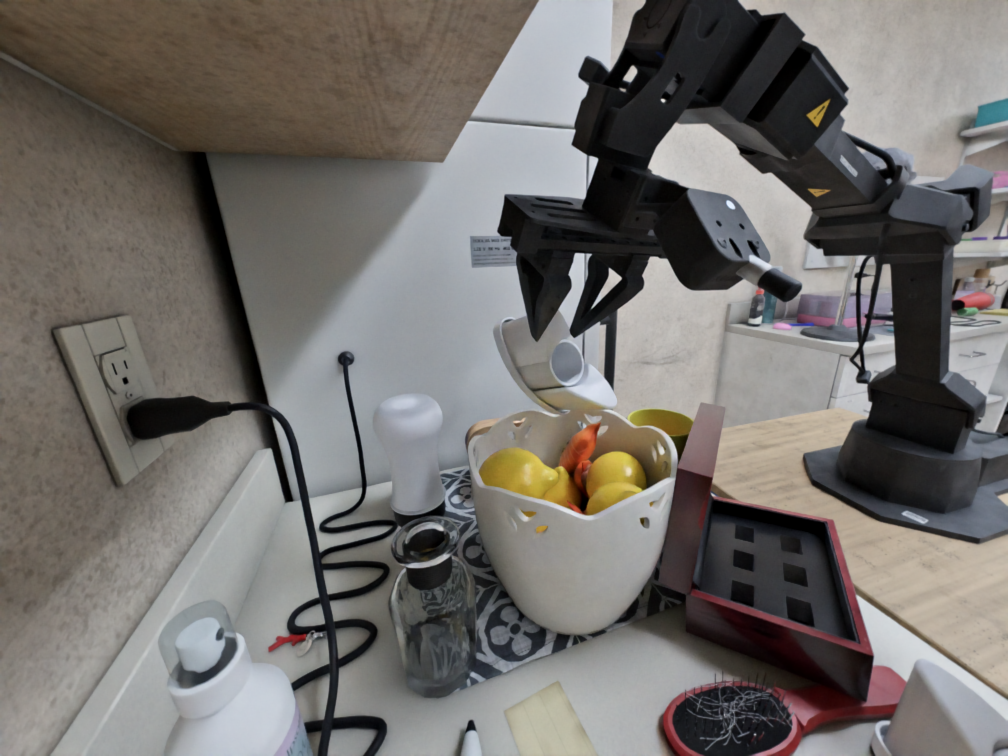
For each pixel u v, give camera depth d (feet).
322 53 0.728
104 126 0.969
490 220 1.760
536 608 1.011
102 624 0.765
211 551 1.077
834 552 1.115
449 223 1.704
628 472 1.156
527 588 0.971
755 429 2.340
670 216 0.630
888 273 6.180
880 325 4.787
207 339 1.354
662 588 1.217
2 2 0.563
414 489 1.267
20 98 0.741
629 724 0.874
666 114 0.671
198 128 1.090
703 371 5.415
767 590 1.069
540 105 1.693
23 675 0.607
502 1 0.600
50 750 0.633
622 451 1.342
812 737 0.839
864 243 1.140
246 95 0.894
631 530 0.873
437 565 0.869
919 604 1.165
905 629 1.068
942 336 1.342
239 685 0.543
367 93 0.906
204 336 1.336
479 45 0.721
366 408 1.813
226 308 1.547
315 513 1.660
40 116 0.781
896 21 4.827
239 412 1.537
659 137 0.696
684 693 0.903
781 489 1.746
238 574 1.214
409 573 0.881
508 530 0.927
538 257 0.856
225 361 1.473
